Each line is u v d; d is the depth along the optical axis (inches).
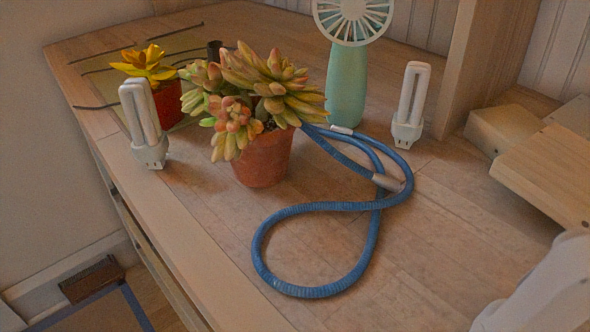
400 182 13.88
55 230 41.16
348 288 10.08
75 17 31.74
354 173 14.35
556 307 5.18
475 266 10.54
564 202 9.62
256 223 12.16
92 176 41.76
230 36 29.29
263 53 25.66
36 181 36.69
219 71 11.50
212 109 9.90
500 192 13.34
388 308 9.51
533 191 10.42
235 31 30.48
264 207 12.79
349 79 14.97
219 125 9.56
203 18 34.74
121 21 35.34
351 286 10.13
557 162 11.28
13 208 35.87
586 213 9.20
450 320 9.11
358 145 15.55
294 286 9.74
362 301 9.72
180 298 30.40
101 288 48.61
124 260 51.01
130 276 51.01
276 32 30.02
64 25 31.36
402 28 27.62
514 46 18.14
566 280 4.75
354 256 11.01
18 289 40.07
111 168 14.65
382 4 12.88
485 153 15.33
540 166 11.09
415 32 26.87
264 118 12.73
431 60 24.98
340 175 14.25
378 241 11.49
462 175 14.22
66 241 43.02
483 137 15.26
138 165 14.81
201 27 31.93
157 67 14.17
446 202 12.93
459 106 15.79
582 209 9.34
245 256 11.03
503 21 15.03
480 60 15.05
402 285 10.11
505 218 12.18
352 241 11.51
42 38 30.42
